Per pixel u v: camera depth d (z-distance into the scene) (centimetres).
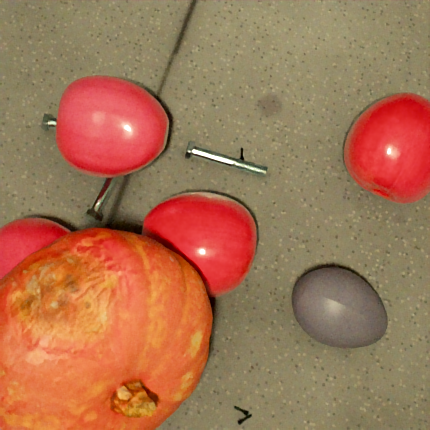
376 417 69.5
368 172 71.2
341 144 78.2
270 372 70.8
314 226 75.4
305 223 75.5
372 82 80.5
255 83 80.3
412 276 73.9
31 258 59.7
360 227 75.4
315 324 67.5
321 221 75.6
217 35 82.1
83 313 56.6
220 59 81.1
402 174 70.2
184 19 82.6
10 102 79.4
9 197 76.1
